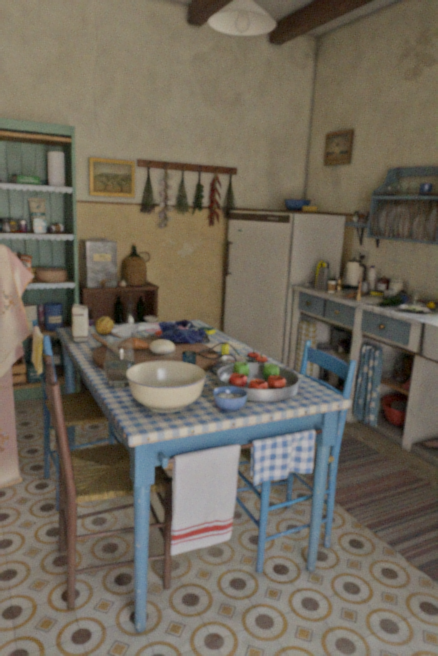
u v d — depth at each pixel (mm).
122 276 3946
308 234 3999
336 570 2058
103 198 3903
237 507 2458
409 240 3364
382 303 3313
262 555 2003
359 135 4035
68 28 3526
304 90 4476
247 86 4225
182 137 4074
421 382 3016
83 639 1676
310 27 3815
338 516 2425
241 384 1877
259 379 2028
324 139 4426
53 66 3538
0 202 3566
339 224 4115
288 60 4340
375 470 2869
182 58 3929
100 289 3761
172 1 3798
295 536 2260
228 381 1902
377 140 3864
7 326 2426
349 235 4216
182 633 1719
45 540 2152
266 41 4209
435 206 3416
